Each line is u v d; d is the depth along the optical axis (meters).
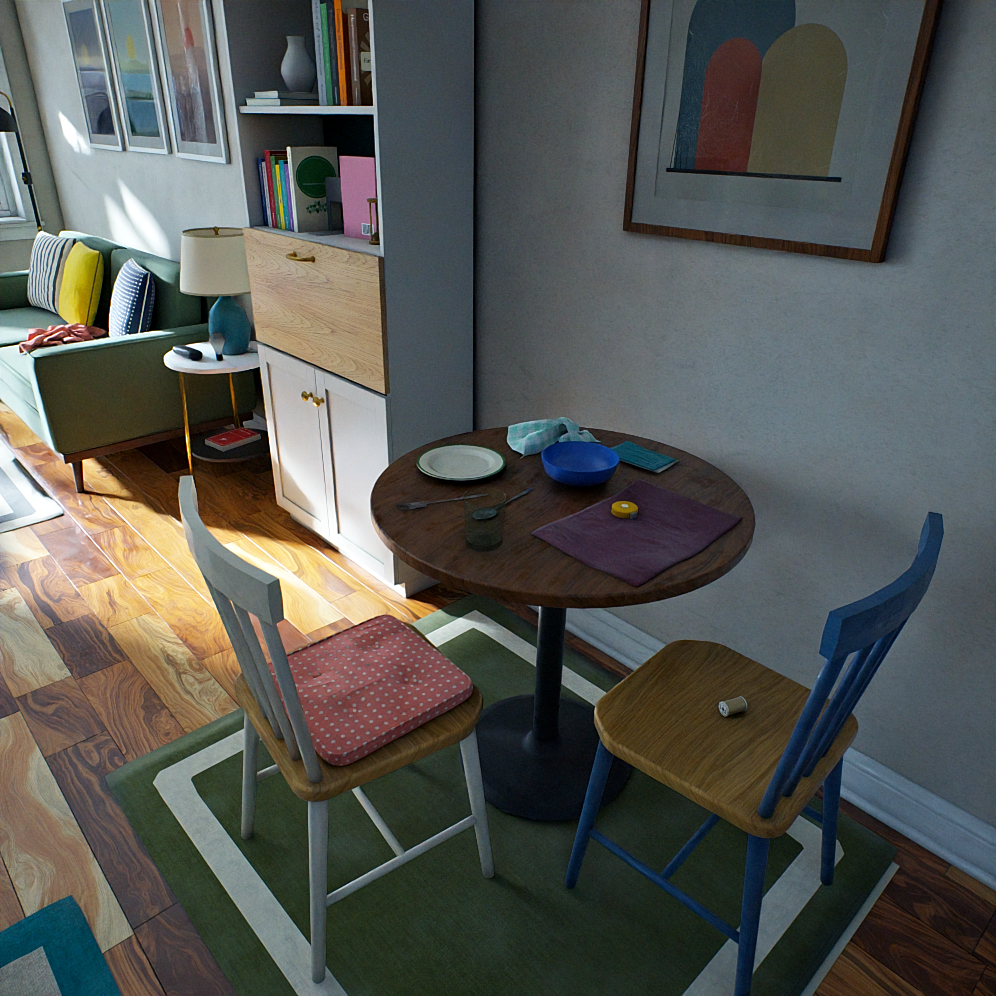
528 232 2.105
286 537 2.945
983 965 1.479
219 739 1.979
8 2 4.661
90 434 3.157
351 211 2.338
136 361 3.181
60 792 1.819
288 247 2.386
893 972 1.464
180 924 1.527
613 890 1.608
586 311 2.034
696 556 1.386
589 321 2.036
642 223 1.803
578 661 2.291
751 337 1.703
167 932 1.511
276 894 1.586
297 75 2.319
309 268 2.329
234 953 1.472
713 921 1.360
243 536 2.946
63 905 1.556
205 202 3.534
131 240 4.384
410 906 1.567
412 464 1.735
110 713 2.062
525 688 2.177
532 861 1.667
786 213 1.548
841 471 1.639
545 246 2.074
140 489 3.304
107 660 2.262
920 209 1.384
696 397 1.856
